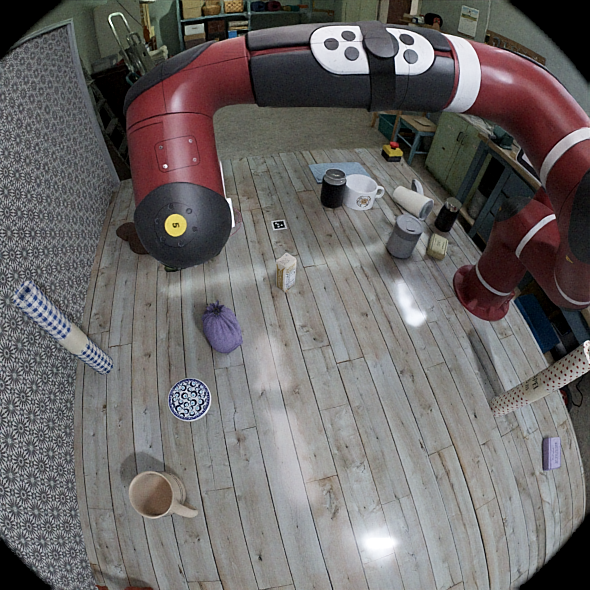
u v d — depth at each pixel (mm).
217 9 3039
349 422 593
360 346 695
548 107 160
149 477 478
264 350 686
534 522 406
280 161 1153
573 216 176
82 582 300
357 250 871
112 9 1752
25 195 484
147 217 225
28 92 419
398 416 598
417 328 724
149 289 778
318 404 615
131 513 461
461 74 186
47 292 562
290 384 641
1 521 200
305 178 1082
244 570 414
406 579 389
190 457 542
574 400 1409
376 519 474
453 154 2351
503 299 706
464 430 570
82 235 773
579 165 147
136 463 524
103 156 957
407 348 692
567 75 953
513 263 605
